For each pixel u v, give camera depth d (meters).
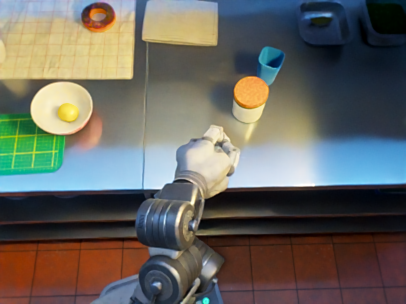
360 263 1.739
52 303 1.646
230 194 1.342
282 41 1.123
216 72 1.073
